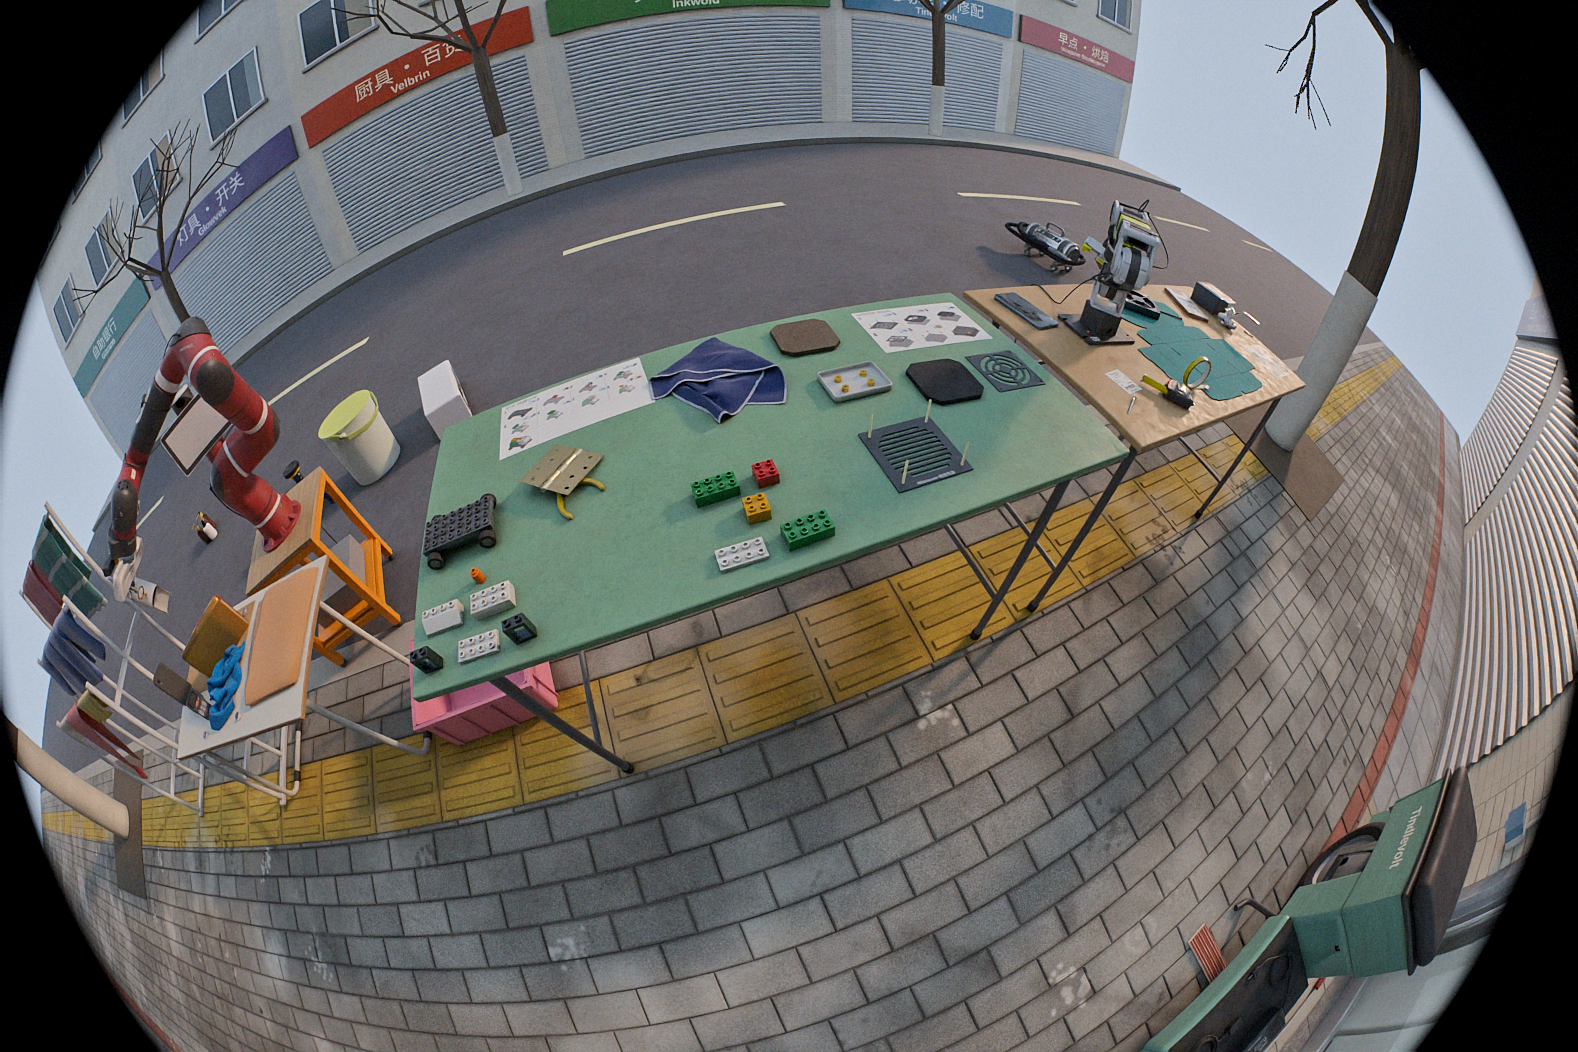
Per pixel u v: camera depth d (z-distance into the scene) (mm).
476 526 634
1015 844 1003
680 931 921
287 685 679
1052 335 949
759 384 825
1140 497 1630
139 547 441
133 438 359
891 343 910
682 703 1270
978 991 791
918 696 1252
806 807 1100
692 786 1137
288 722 644
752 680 1304
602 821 1079
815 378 844
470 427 834
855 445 739
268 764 1046
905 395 810
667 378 863
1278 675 1139
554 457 739
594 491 708
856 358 880
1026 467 705
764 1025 779
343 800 1032
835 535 642
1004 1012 745
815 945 899
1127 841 953
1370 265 810
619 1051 717
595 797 1115
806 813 1091
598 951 878
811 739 1200
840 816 1083
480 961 817
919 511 661
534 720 1238
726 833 1067
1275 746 1001
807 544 633
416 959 780
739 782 1141
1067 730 1158
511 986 789
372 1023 596
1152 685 1200
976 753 1150
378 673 1303
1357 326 1064
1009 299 1026
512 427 818
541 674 1227
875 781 1134
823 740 1197
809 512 666
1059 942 835
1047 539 1531
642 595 600
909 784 1118
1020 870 960
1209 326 1079
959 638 1342
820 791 1122
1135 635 1306
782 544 637
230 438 717
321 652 1202
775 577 610
